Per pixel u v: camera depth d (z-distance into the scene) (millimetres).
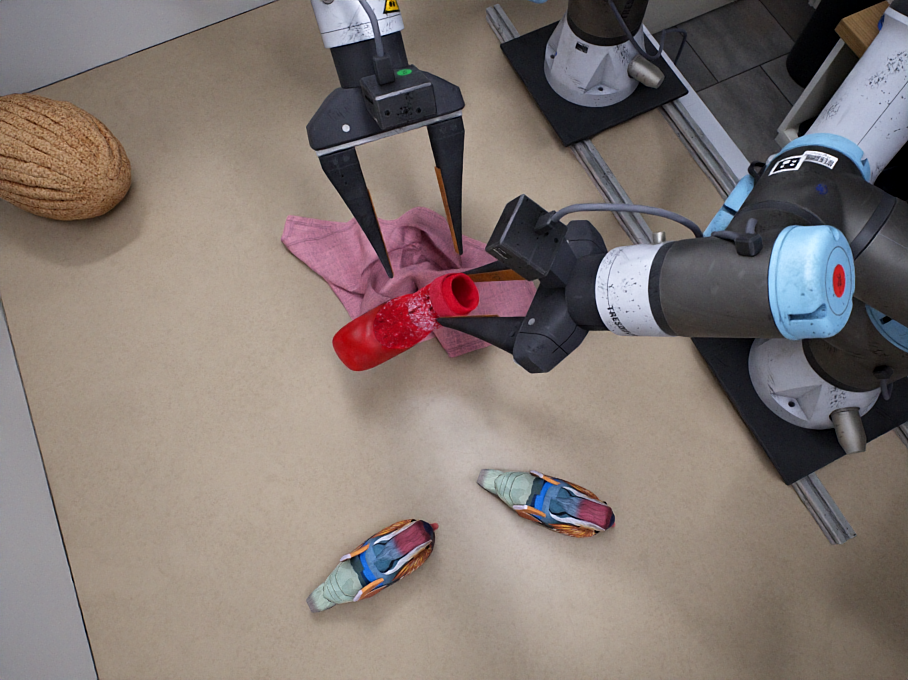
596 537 651
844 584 632
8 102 690
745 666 609
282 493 672
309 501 669
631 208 379
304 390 710
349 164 506
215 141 826
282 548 653
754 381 670
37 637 563
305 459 684
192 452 689
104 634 629
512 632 623
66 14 794
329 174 506
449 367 716
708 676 607
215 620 631
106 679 615
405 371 715
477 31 880
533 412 696
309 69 863
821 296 323
